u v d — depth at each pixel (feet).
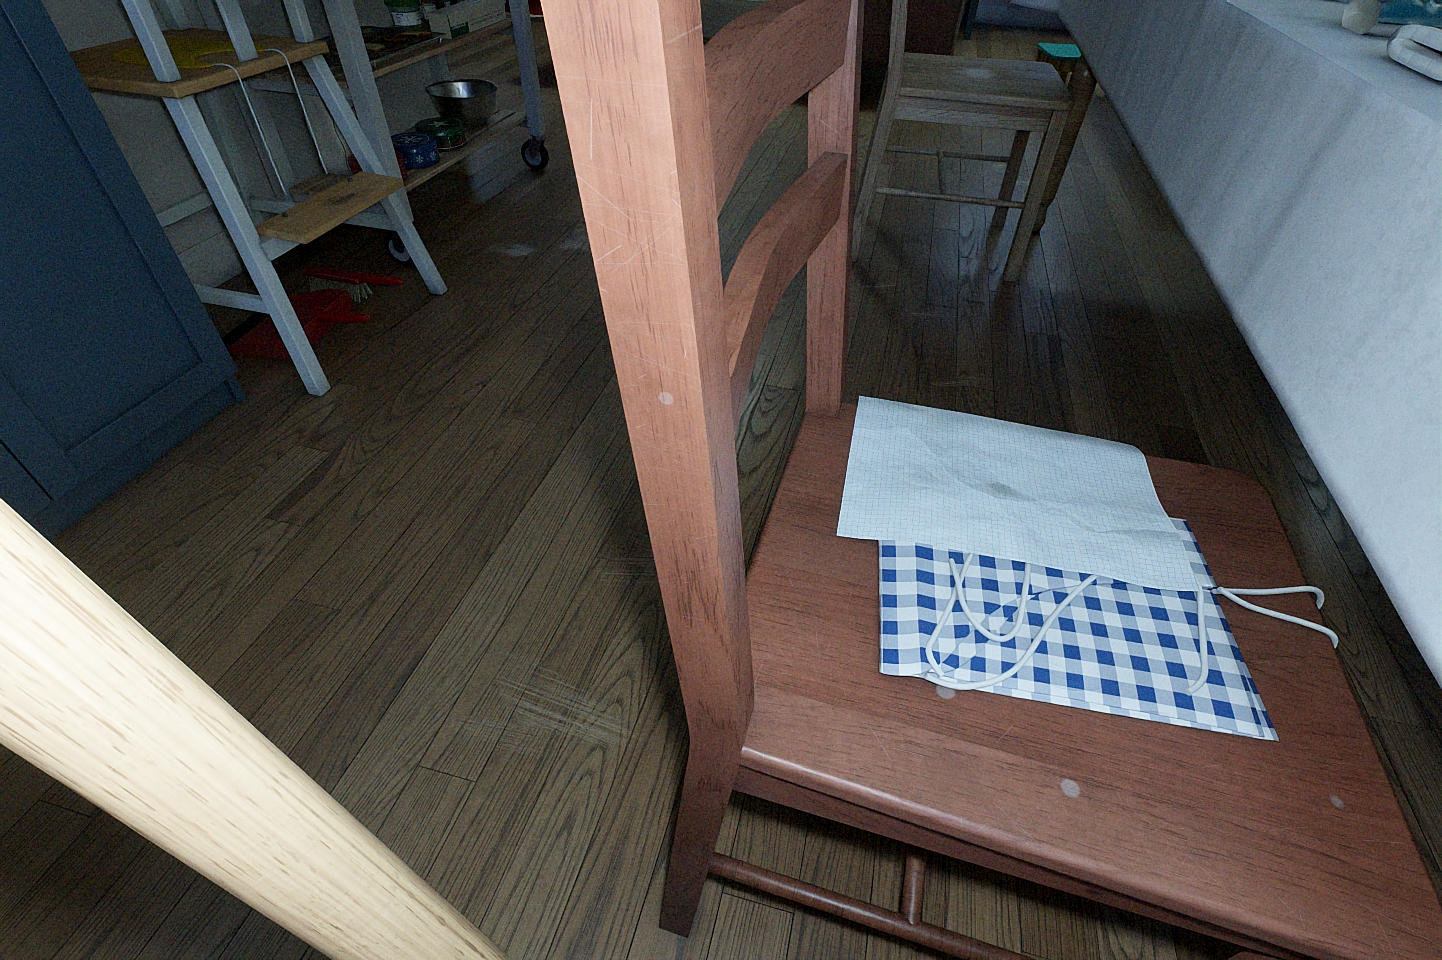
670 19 0.619
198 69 3.959
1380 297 1.556
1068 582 1.779
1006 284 6.333
